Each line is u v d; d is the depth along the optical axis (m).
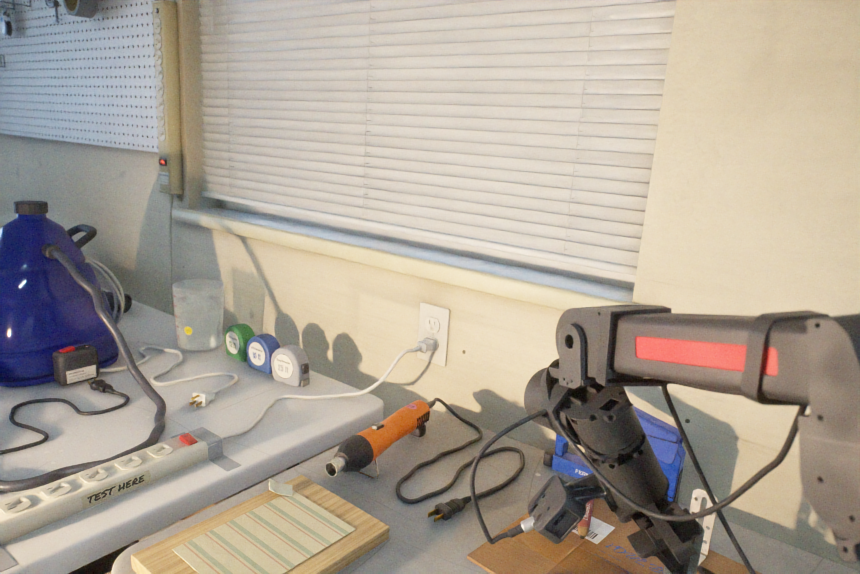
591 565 0.739
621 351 0.505
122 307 1.353
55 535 0.736
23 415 1.021
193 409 1.082
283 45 1.390
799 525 0.854
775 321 0.383
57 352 1.130
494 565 0.728
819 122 0.768
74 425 0.999
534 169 1.066
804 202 0.791
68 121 1.921
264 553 0.700
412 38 1.174
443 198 1.193
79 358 1.140
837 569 0.768
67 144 2.002
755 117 0.810
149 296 1.836
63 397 1.095
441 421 1.098
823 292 0.794
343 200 1.353
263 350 1.248
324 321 1.383
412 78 1.192
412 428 0.985
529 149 1.061
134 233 1.831
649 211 0.911
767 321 0.385
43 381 1.138
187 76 1.565
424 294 1.195
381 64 1.230
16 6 2.015
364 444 0.879
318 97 1.351
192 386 1.175
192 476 0.877
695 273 0.886
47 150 2.098
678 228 0.890
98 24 1.723
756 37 0.795
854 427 0.323
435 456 0.964
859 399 0.320
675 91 0.864
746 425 0.876
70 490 0.779
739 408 0.878
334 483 0.883
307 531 0.743
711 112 0.840
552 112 1.026
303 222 1.522
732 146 0.831
